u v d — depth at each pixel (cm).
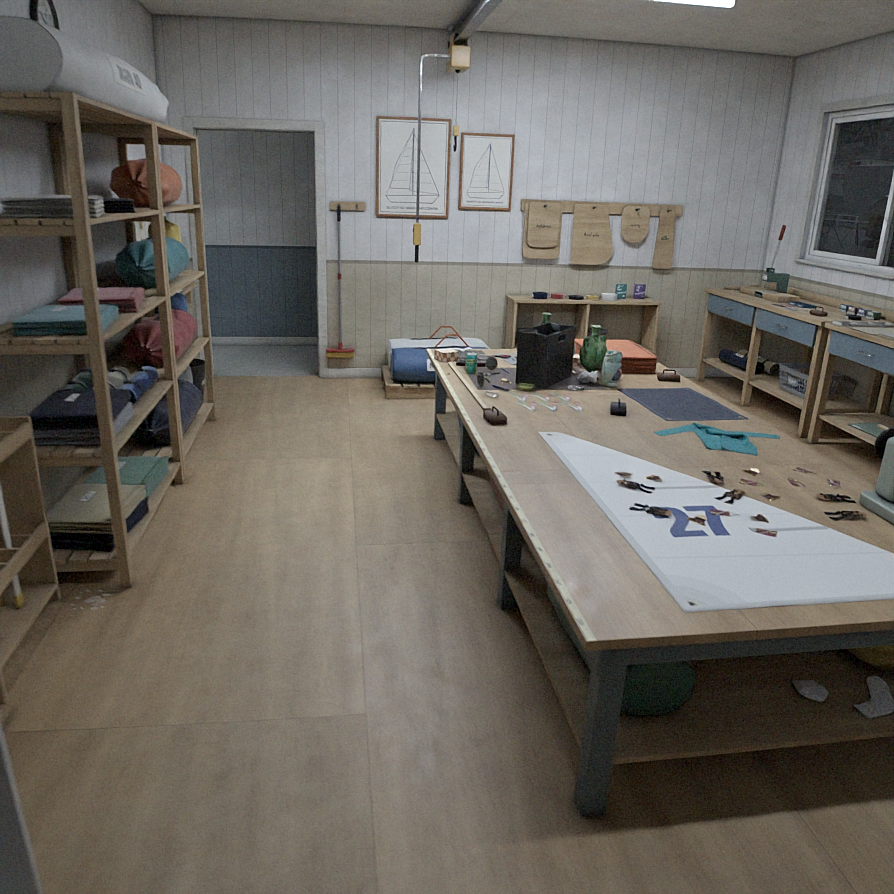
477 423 340.3
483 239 637.0
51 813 196.1
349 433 513.3
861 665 240.9
